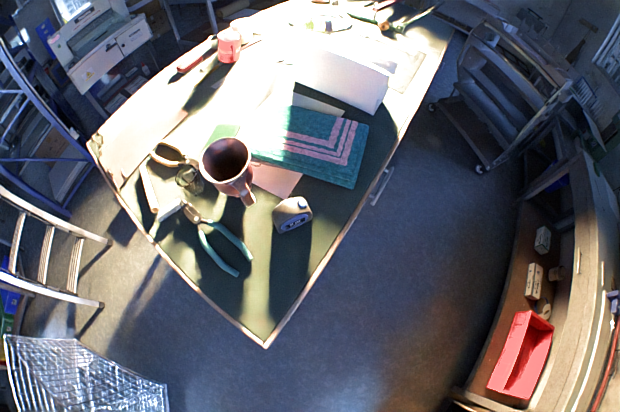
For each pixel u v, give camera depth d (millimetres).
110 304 999
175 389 834
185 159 486
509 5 1893
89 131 1646
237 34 619
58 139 1176
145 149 509
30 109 819
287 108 534
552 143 1565
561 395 234
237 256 410
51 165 1185
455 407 758
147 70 1567
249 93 600
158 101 594
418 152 1547
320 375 947
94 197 1317
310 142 493
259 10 2245
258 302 376
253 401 861
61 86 2257
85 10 671
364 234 1282
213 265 400
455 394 847
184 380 871
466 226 1312
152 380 737
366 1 982
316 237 431
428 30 902
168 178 477
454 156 1553
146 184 450
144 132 536
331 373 953
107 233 1203
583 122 1040
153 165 492
